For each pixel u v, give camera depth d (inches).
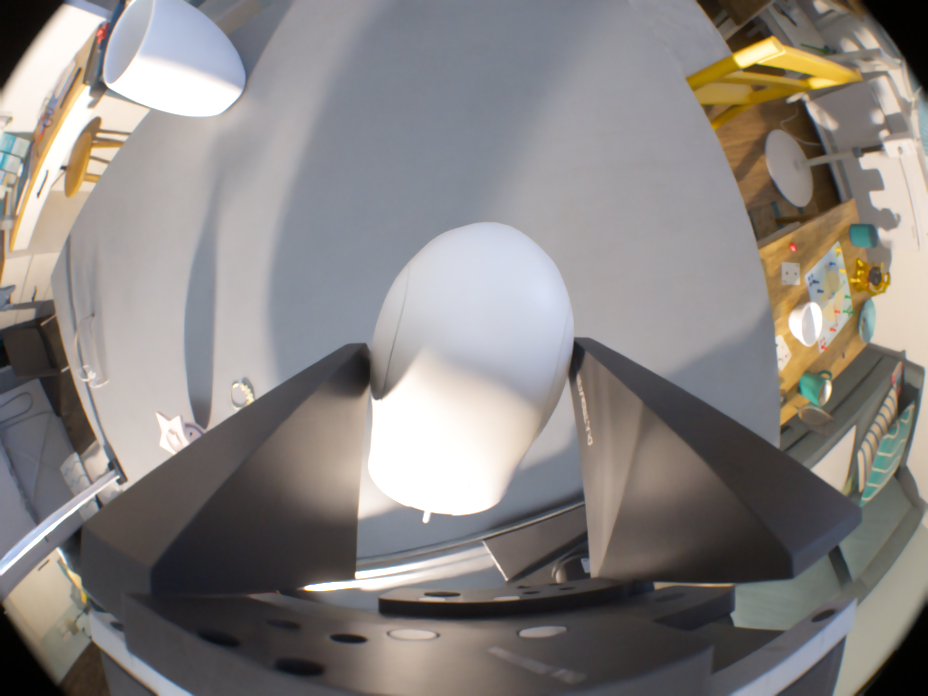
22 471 34.18
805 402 26.77
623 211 12.40
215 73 8.63
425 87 11.66
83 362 16.24
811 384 24.00
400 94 11.78
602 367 3.23
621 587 2.13
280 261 13.66
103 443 17.92
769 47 7.25
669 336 13.40
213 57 8.01
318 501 2.63
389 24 10.82
